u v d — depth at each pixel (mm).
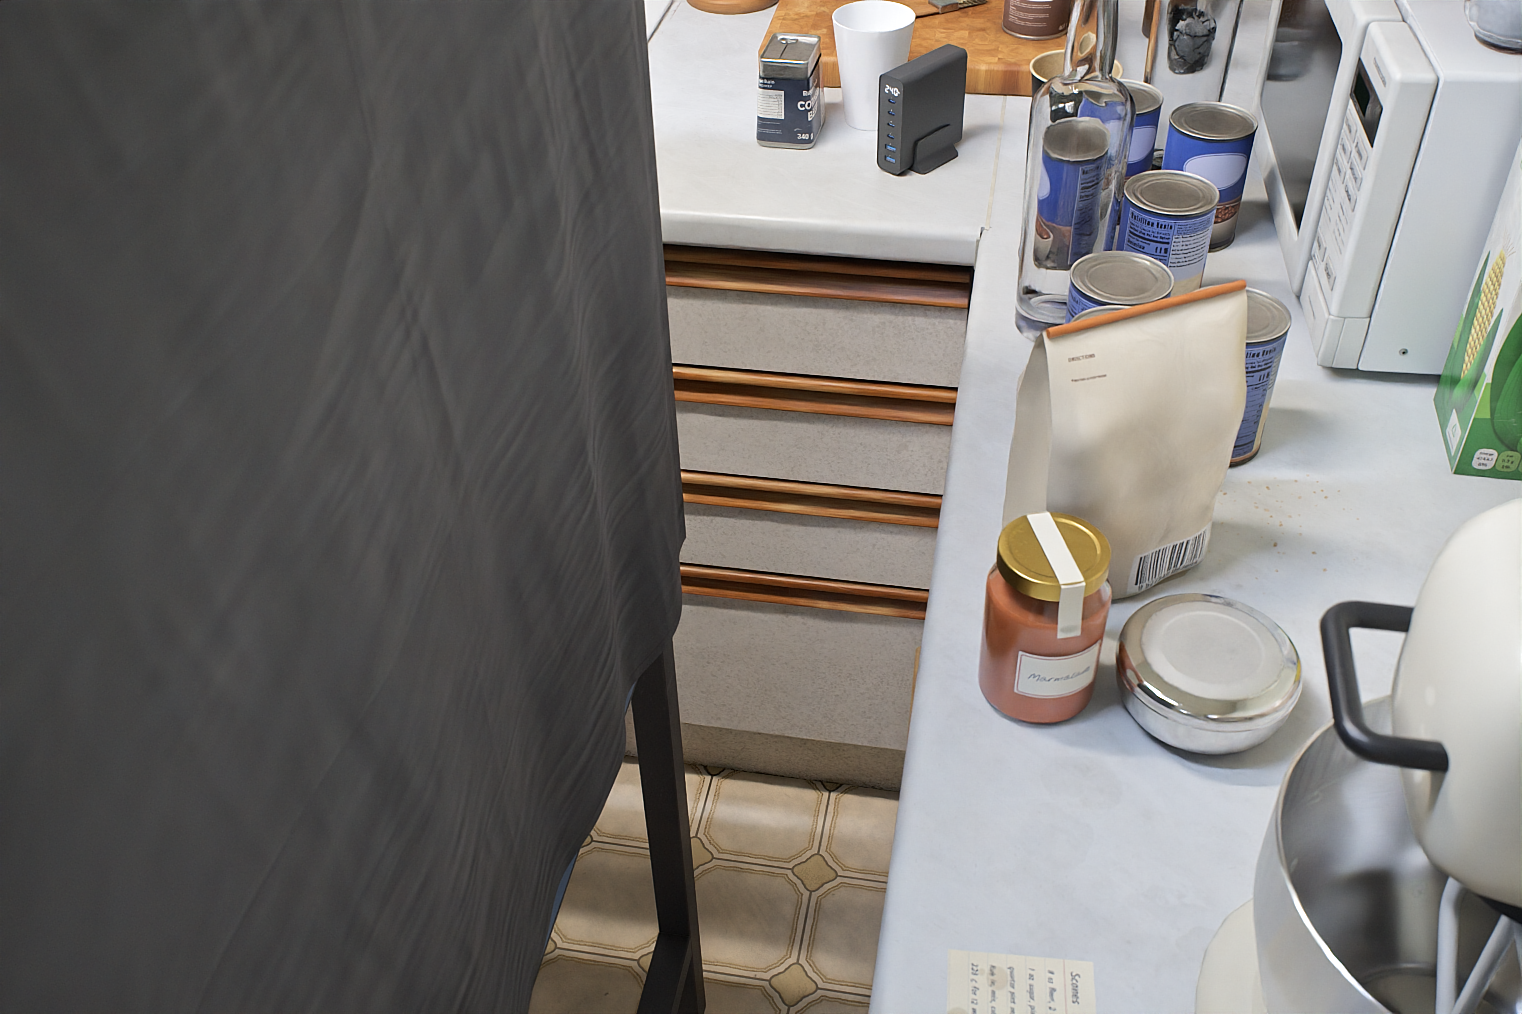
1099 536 846
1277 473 1072
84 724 423
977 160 1470
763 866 1907
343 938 616
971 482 1074
